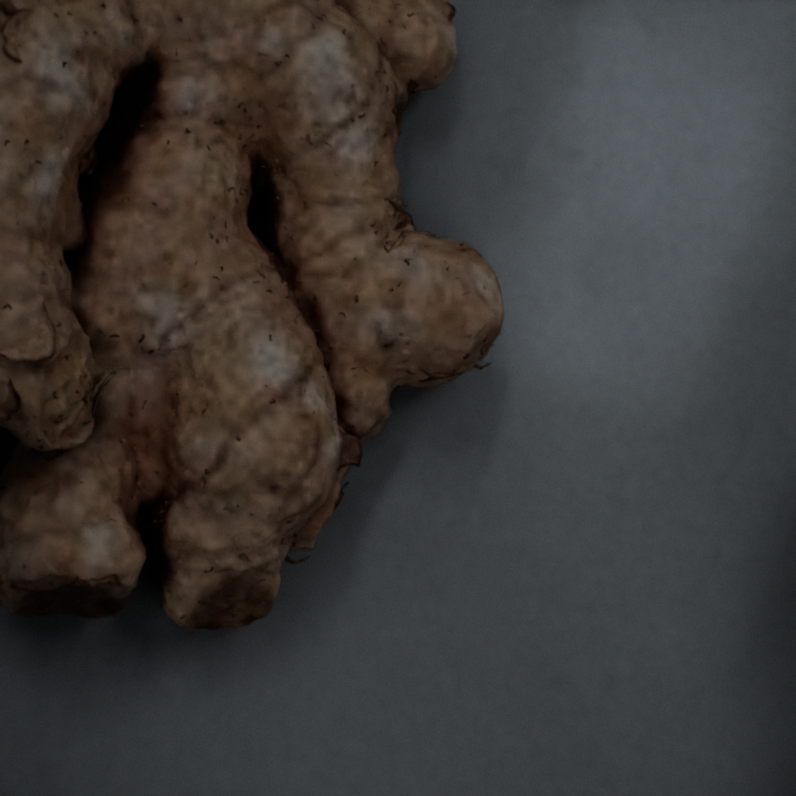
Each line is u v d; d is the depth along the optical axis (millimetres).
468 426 399
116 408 353
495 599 396
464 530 396
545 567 399
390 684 389
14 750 369
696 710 404
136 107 365
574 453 404
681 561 407
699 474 410
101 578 345
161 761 375
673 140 418
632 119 416
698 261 416
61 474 347
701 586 408
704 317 415
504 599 396
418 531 394
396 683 389
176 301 354
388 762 387
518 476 400
